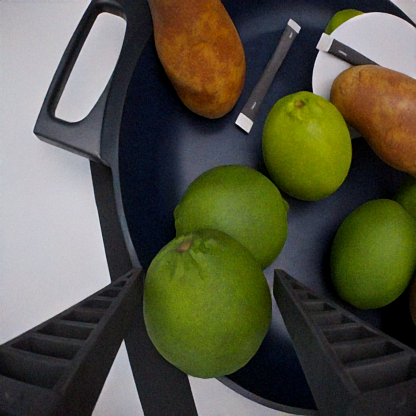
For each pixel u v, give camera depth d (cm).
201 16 19.6
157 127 25.1
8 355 7.8
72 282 24.4
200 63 21.2
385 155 20.7
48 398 6.3
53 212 25.3
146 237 21.6
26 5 29.3
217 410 23.0
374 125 19.9
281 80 27.5
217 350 14.3
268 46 28.1
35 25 28.7
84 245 24.9
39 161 26.0
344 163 20.7
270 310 16.0
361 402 6.2
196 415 22.9
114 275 24.6
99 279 24.5
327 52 21.9
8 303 23.7
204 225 19.3
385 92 19.0
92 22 23.2
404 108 18.4
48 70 27.7
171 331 14.5
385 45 21.3
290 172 21.0
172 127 25.9
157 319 14.9
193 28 19.8
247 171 20.6
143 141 23.7
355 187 26.0
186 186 25.4
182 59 21.0
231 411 23.0
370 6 26.6
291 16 28.6
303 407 18.7
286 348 23.1
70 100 27.2
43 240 24.9
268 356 22.3
